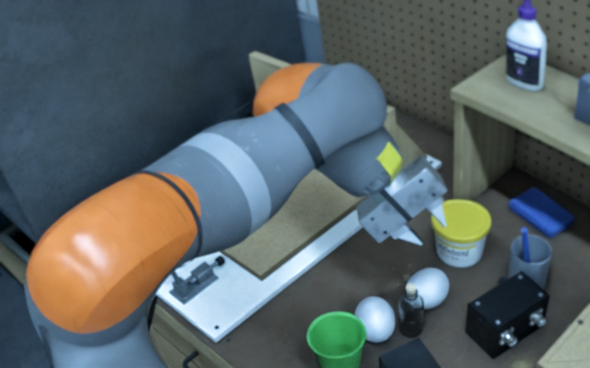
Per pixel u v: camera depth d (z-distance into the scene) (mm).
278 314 1207
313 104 813
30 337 2464
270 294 1221
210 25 1397
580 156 958
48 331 724
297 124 804
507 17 1091
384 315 1098
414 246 1252
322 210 1301
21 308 2559
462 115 1113
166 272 716
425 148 1411
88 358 738
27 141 1272
